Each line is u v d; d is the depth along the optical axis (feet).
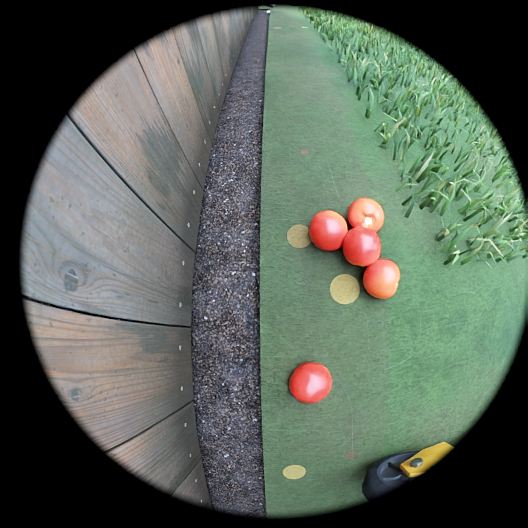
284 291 1.313
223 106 1.931
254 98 1.948
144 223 0.797
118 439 0.421
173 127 0.946
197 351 1.299
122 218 0.648
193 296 1.398
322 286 1.312
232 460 1.066
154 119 0.750
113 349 0.553
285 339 1.236
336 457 0.992
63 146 0.315
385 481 0.644
